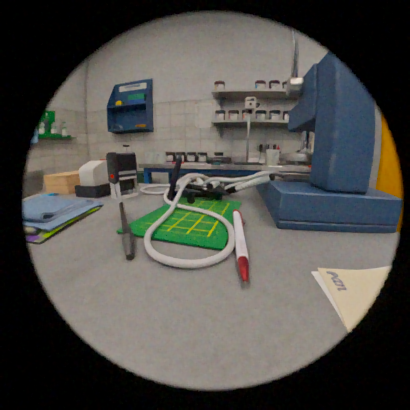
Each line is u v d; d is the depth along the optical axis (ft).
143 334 0.260
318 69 0.682
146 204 1.032
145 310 0.311
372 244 0.544
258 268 0.448
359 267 0.426
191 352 0.235
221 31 5.563
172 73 6.293
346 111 0.564
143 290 0.363
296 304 0.326
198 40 5.790
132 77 6.560
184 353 0.233
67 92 6.007
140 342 0.245
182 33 5.781
